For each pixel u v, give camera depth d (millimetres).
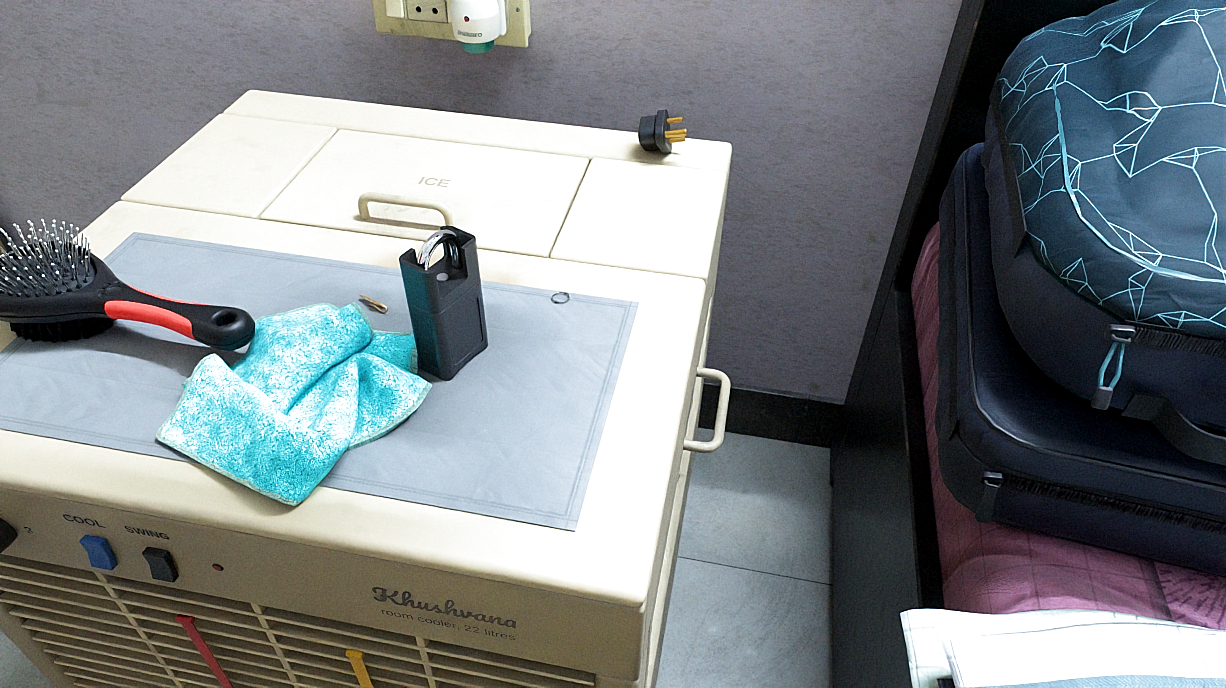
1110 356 456
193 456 529
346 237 717
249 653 649
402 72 1010
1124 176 498
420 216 744
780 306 1128
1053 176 522
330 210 749
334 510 506
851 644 893
